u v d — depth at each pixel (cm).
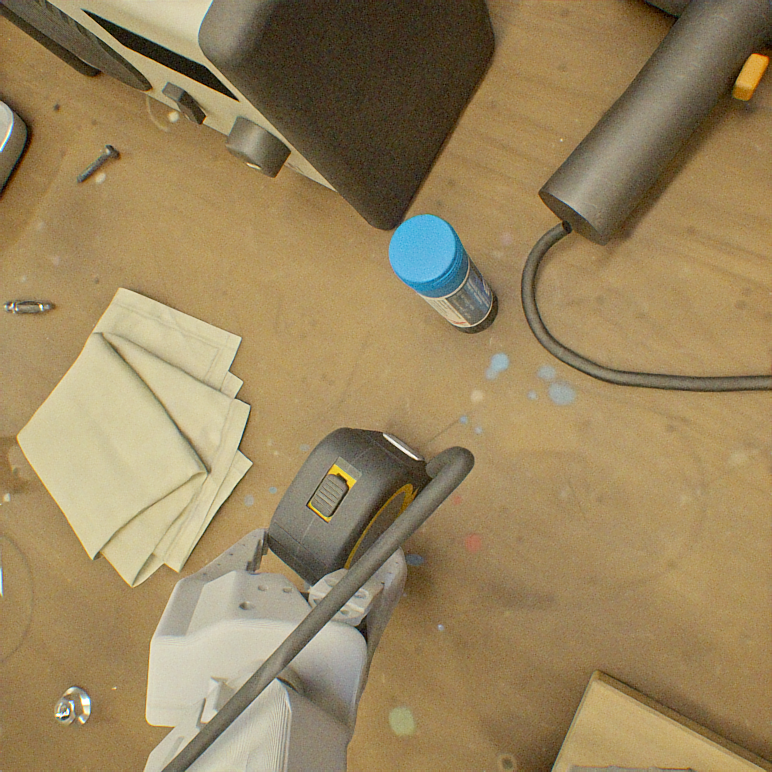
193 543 34.4
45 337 39.8
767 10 23.9
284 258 34.8
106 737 35.3
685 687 26.4
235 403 34.2
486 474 30.0
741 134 27.9
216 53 18.6
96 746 35.5
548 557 28.7
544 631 28.4
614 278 29.0
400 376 31.9
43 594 37.8
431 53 26.8
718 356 27.3
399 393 31.9
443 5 25.7
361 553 28.1
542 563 28.8
